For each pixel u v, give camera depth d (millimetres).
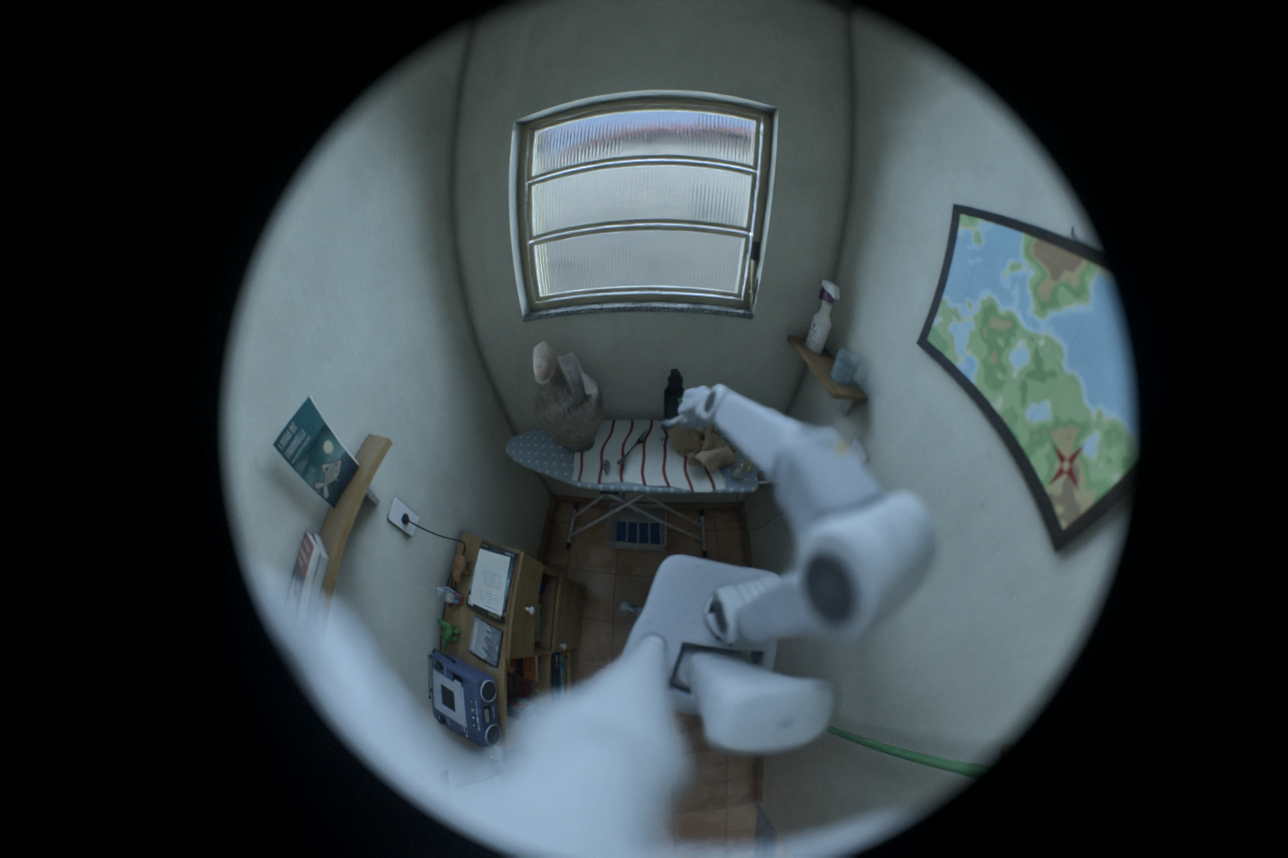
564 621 770
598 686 62
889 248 305
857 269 456
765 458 234
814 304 660
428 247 275
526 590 560
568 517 1498
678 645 354
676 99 183
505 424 983
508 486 992
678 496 1509
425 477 453
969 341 162
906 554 80
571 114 180
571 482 756
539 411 637
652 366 851
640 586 1220
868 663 249
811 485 161
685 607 421
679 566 492
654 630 378
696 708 238
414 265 255
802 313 690
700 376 885
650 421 981
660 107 212
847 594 93
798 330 737
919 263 233
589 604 1094
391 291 208
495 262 498
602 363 833
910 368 348
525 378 853
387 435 295
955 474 220
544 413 630
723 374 879
